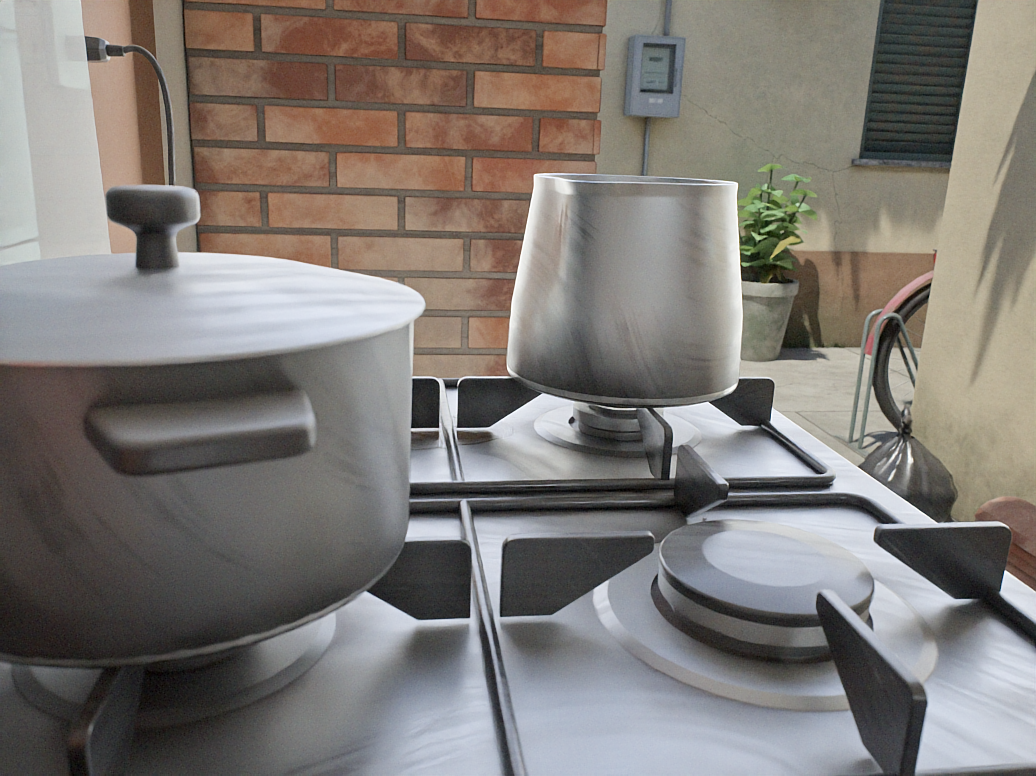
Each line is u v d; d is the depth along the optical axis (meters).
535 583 0.358
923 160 4.813
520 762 0.270
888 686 0.274
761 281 4.494
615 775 0.275
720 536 0.390
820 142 4.675
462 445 0.571
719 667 0.330
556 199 0.531
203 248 1.280
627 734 0.295
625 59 4.421
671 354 0.525
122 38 0.932
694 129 4.564
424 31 1.242
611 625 0.359
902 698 0.267
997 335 2.468
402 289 0.336
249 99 1.238
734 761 0.283
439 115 1.274
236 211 1.272
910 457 2.496
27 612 0.244
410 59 1.250
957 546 0.381
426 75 1.257
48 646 0.246
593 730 0.296
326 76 1.239
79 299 0.253
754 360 4.569
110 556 0.241
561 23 1.265
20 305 0.249
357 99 1.253
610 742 0.290
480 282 1.350
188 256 0.341
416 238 1.318
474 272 1.348
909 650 0.346
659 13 4.383
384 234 1.314
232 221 1.275
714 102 4.540
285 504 0.260
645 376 0.526
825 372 4.406
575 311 0.526
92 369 0.225
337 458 0.271
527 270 0.560
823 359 4.689
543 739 0.290
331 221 1.294
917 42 4.660
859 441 3.231
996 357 2.472
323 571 0.277
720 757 0.285
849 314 4.955
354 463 0.278
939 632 0.366
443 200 1.309
